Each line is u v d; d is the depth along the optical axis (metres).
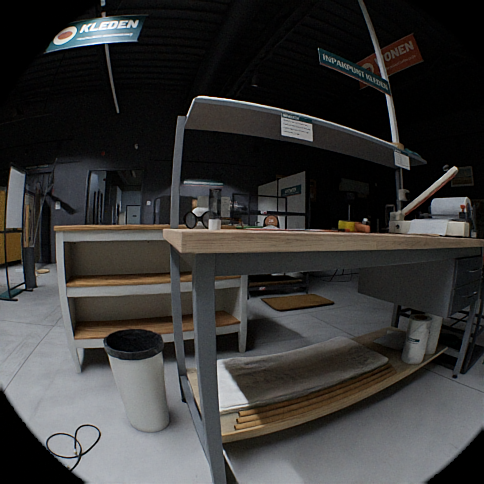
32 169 4.797
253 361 1.222
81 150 5.366
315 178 7.975
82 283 1.242
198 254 0.496
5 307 1.858
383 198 8.716
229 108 0.935
